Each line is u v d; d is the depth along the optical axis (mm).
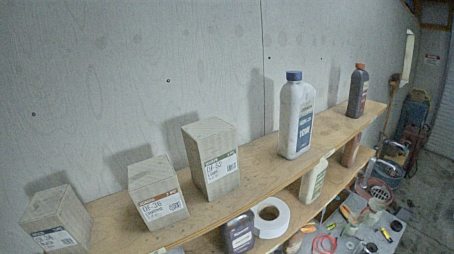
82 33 260
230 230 423
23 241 270
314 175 595
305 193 649
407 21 1454
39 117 256
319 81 701
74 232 224
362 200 1090
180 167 477
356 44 806
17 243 259
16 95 219
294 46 561
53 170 296
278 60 543
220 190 369
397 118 2357
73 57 266
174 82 396
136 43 324
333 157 929
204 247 539
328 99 786
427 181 2006
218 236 578
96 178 358
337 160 900
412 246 1271
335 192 699
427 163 2359
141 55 338
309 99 425
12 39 186
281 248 888
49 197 227
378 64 1092
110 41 295
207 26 391
